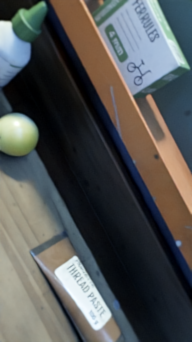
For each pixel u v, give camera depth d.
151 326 0.379
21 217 0.278
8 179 0.284
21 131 0.265
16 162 0.302
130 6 0.215
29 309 0.246
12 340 0.224
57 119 0.358
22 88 0.360
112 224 0.367
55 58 0.333
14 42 0.235
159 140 0.260
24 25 0.226
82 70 0.353
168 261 0.344
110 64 0.209
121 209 0.353
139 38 0.218
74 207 0.349
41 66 0.345
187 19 0.261
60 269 0.275
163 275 0.353
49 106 0.358
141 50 0.220
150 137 0.211
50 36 0.329
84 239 0.340
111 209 0.361
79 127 0.346
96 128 0.335
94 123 0.334
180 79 0.279
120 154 0.363
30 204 0.294
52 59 0.335
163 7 0.267
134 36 0.219
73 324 0.277
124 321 0.339
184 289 0.347
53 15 0.349
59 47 0.335
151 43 0.215
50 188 0.328
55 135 0.367
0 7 0.348
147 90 0.242
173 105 0.290
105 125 0.361
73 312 0.263
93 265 0.335
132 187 0.343
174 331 0.372
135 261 0.367
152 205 0.364
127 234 0.360
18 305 0.239
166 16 0.268
